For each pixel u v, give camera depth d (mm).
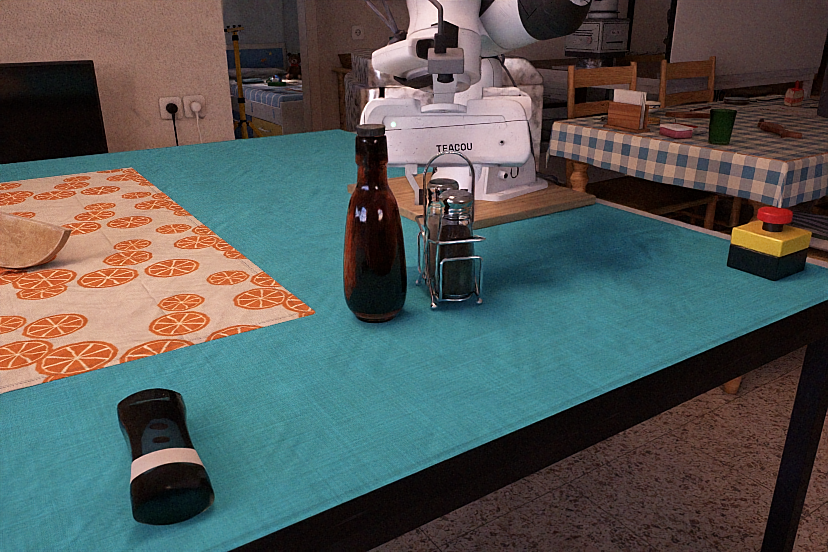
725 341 701
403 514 526
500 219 1084
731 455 1829
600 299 805
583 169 2447
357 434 551
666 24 4418
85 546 437
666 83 2928
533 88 2366
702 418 1995
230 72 6620
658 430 1939
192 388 620
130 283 859
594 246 986
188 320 755
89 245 1001
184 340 709
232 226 1088
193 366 658
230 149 1701
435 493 524
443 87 742
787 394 2116
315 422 567
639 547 1518
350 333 724
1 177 1425
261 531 448
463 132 782
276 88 5855
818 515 1610
